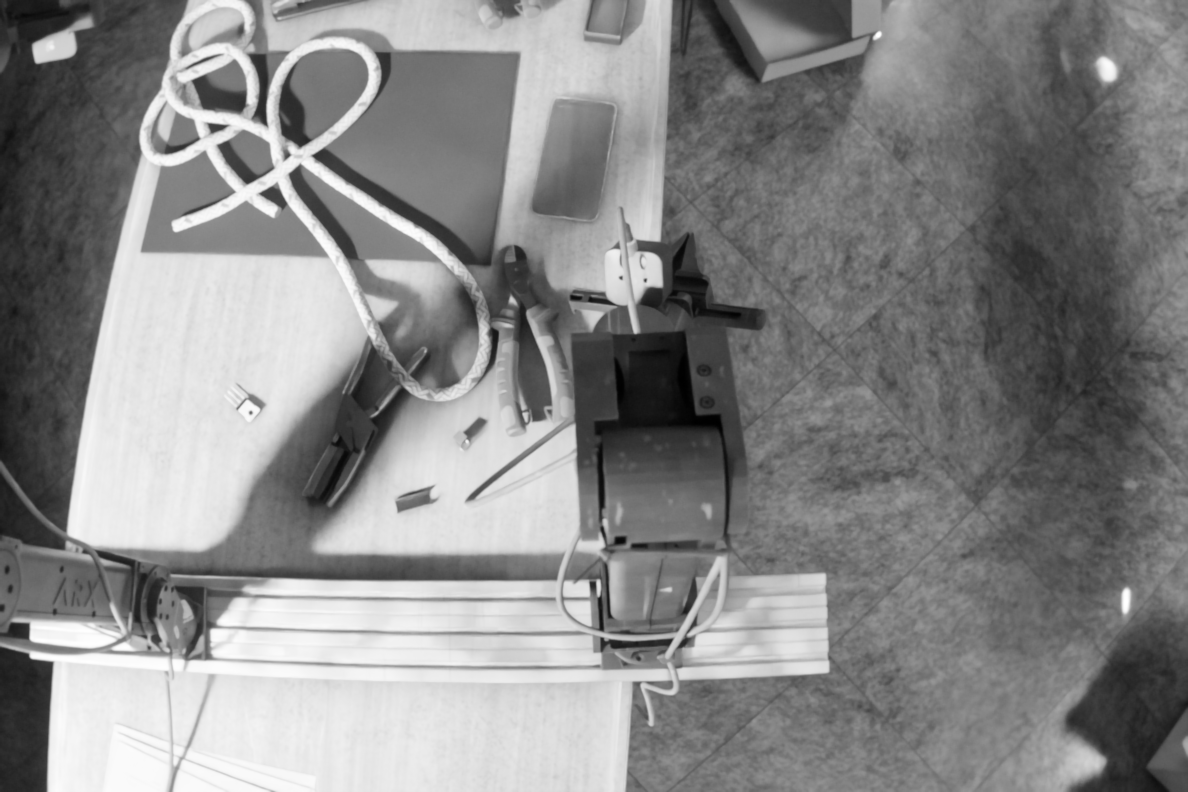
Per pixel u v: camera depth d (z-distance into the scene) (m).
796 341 1.920
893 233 1.978
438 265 0.995
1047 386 1.900
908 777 1.716
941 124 2.043
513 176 1.019
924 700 1.752
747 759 1.729
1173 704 1.737
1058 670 1.761
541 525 0.933
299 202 0.998
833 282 1.950
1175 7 2.152
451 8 1.073
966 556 1.818
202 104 1.042
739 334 1.924
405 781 0.873
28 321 1.934
